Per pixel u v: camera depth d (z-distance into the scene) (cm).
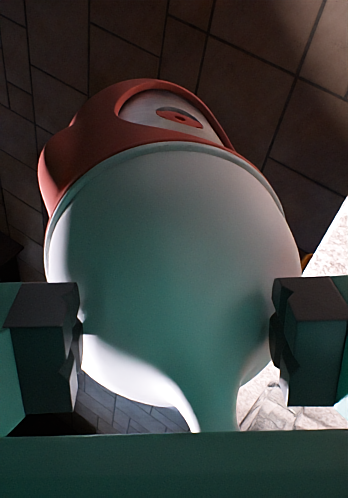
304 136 149.1
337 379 8.7
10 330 8.2
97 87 184.1
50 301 8.8
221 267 9.6
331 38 127.6
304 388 8.8
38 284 9.3
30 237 287.3
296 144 152.3
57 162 13.5
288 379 8.8
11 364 8.3
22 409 8.8
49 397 8.8
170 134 12.2
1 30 193.8
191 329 9.4
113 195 10.3
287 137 152.6
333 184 153.8
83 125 14.7
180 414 323.5
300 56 134.9
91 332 10.2
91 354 10.5
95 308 9.9
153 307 9.5
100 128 13.6
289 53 136.1
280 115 149.4
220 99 157.6
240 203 10.2
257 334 10.1
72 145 13.9
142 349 9.7
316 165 153.0
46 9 174.6
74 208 11.1
